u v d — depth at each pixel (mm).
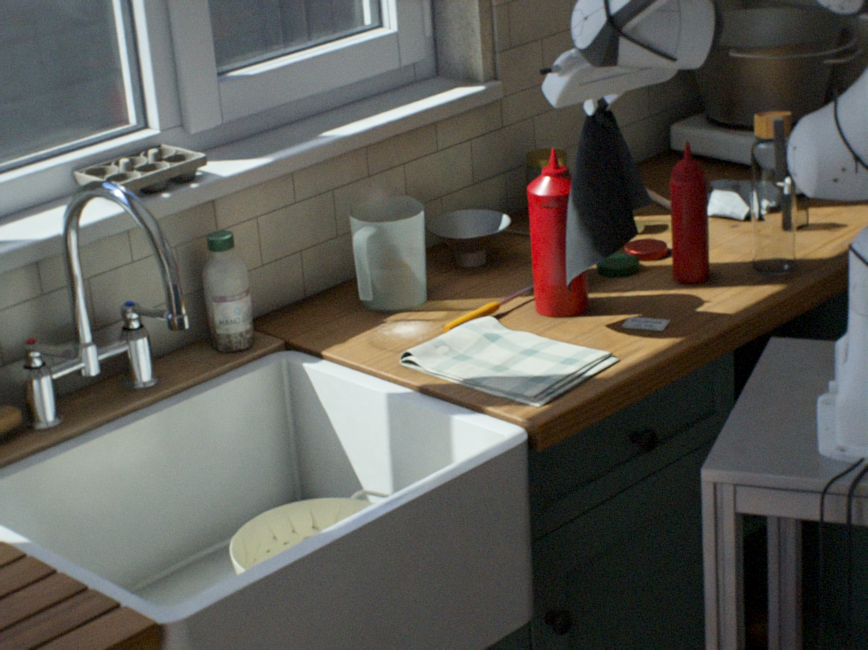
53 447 2499
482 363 2606
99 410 2574
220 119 2833
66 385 2627
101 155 2723
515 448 2401
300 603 2189
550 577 2574
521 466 2418
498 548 2422
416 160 3015
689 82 3466
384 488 2646
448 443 2518
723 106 3308
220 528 2701
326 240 2914
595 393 2502
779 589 2711
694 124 3385
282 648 2185
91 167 2702
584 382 2538
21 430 2533
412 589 2322
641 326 2697
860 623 3303
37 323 2571
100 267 2625
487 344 2658
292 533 2583
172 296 2365
